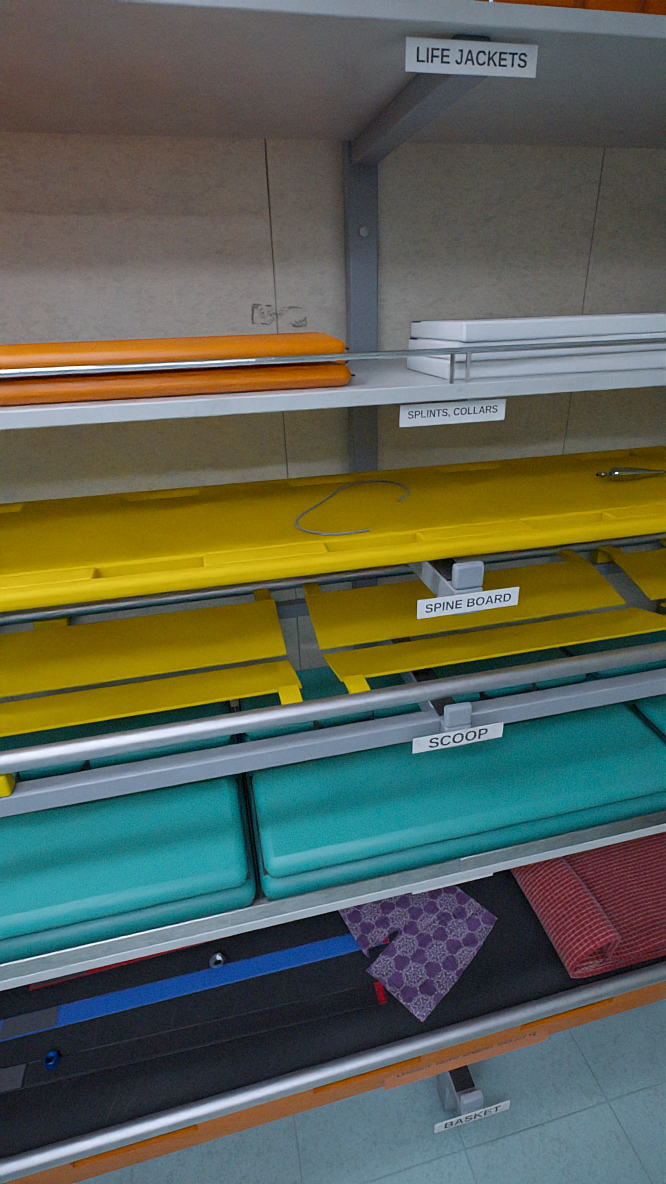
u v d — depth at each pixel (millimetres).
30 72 627
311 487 1025
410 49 566
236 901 854
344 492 991
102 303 969
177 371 674
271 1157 1065
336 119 815
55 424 614
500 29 565
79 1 490
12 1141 952
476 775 976
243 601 1254
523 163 1028
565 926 1183
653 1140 1070
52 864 842
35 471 1052
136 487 1104
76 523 884
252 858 930
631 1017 1255
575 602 1155
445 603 747
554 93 742
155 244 952
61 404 634
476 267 1081
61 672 976
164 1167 1057
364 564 746
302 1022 1097
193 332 1018
